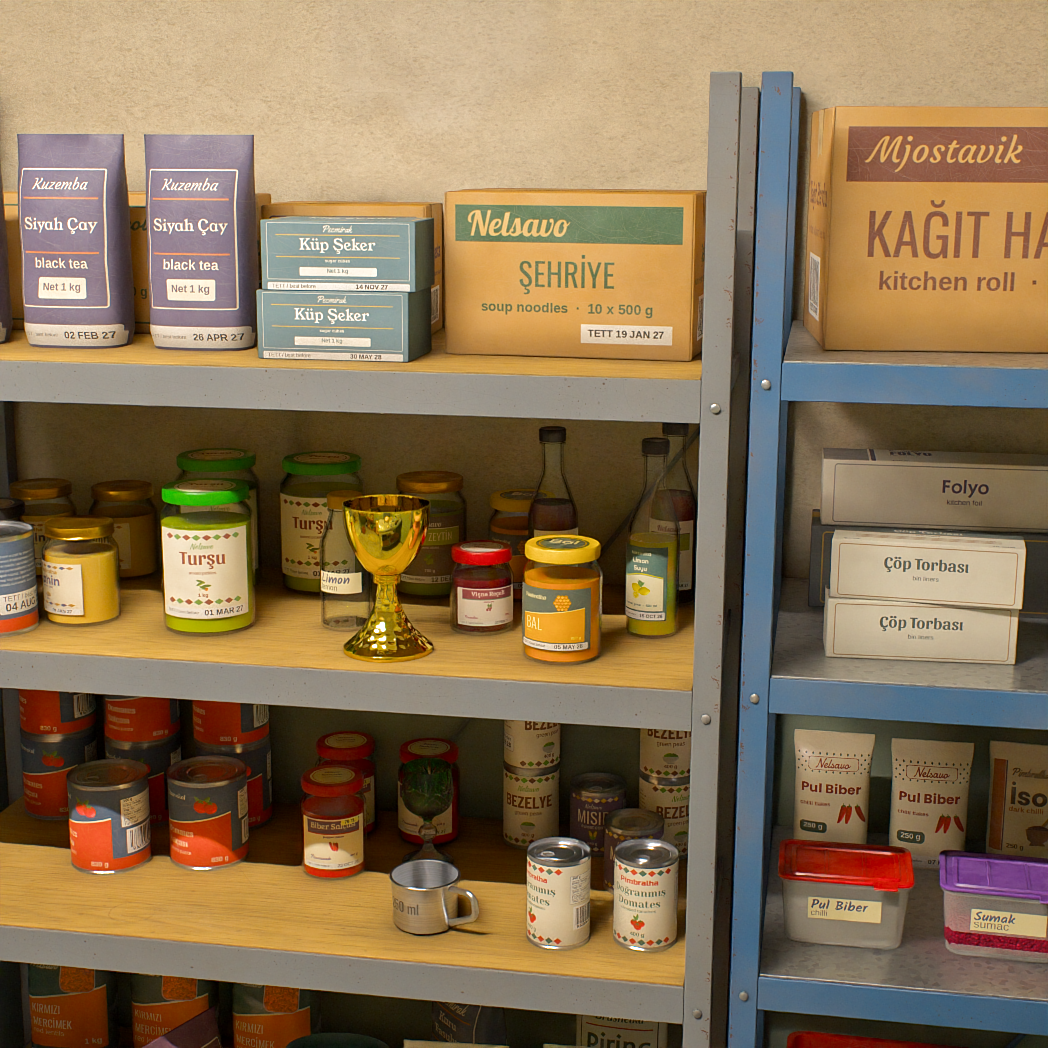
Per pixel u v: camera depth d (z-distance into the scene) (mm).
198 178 1889
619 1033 2218
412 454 2239
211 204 1883
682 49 2068
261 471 2282
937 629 1809
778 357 1690
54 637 1962
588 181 2122
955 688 1734
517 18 2095
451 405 1761
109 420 2305
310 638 1963
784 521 2170
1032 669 1792
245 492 1967
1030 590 1983
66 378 1830
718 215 1670
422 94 2135
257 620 2037
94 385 1826
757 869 1810
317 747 2241
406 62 2130
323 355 1840
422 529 1867
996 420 2096
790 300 2075
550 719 1816
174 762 2290
